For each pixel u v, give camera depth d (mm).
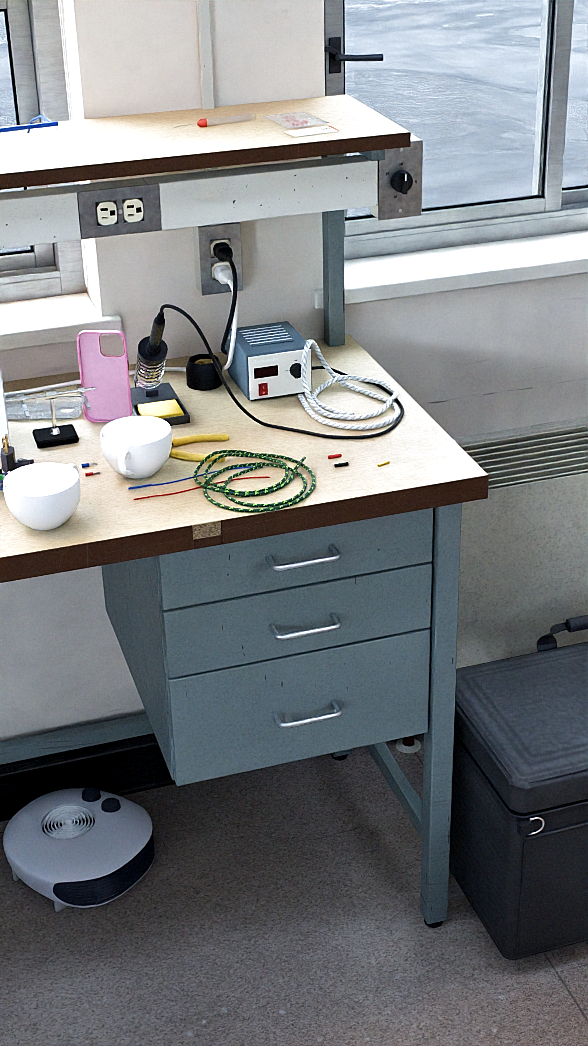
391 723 2317
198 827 2801
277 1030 2358
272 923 2570
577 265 2659
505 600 2840
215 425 2270
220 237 2401
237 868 2697
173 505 2037
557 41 2621
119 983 2455
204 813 2837
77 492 1968
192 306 2488
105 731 2766
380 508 2067
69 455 2187
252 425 2267
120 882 2593
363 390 2359
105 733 2768
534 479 2739
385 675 2269
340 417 2273
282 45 2335
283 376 2337
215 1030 2361
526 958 2484
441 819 2434
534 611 2875
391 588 2198
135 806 2717
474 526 2737
